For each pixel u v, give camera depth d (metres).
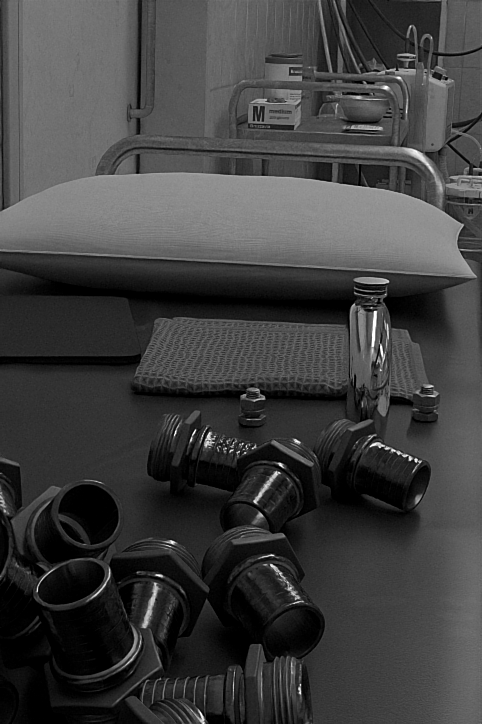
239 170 3.905
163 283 1.308
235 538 0.611
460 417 0.952
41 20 2.472
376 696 0.557
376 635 0.616
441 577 0.682
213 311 1.275
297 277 1.275
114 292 1.346
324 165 6.201
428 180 1.678
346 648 0.601
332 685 0.566
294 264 1.271
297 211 1.305
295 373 1.017
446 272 1.249
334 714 0.541
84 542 0.625
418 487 0.779
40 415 0.932
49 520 0.560
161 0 3.184
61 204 1.331
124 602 0.562
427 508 0.778
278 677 0.482
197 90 3.224
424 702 0.553
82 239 1.294
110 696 0.504
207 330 1.148
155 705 0.459
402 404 0.980
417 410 0.946
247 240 1.280
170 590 0.573
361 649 0.601
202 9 3.173
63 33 2.615
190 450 0.771
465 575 0.684
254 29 3.992
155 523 0.738
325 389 0.981
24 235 1.300
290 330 1.157
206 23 3.180
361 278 0.850
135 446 0.874
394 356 1.090
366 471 0.765
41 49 2.485
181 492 0.786
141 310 1.272
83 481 0.566
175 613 0.567
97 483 0.568
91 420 0.926
